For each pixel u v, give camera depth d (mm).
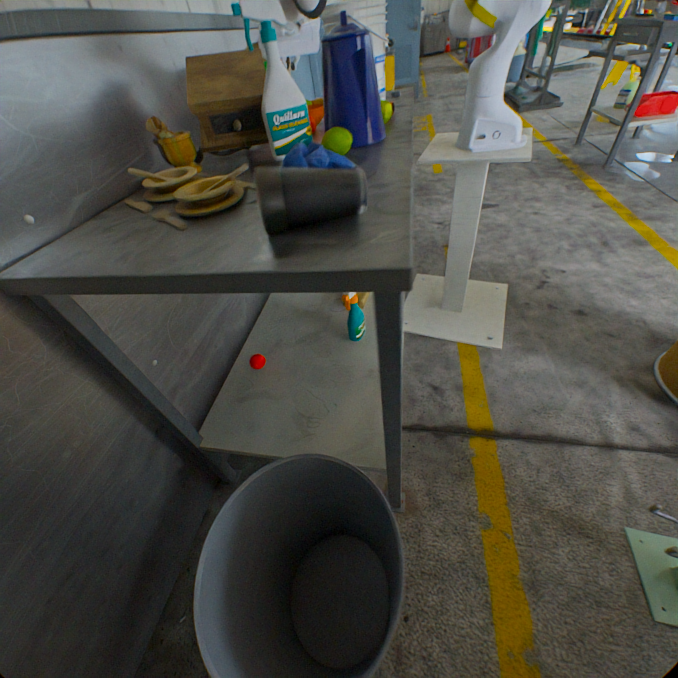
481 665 715
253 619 619
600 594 770
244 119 734
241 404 1004
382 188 521
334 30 631
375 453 823
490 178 2728
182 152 730
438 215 2360
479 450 1059
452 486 991
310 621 807
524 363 1286
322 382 1020
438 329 1482
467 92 978
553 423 1088
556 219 2069
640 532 839
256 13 583
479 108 970
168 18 843
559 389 1178
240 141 767
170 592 901
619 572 793
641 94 2214
